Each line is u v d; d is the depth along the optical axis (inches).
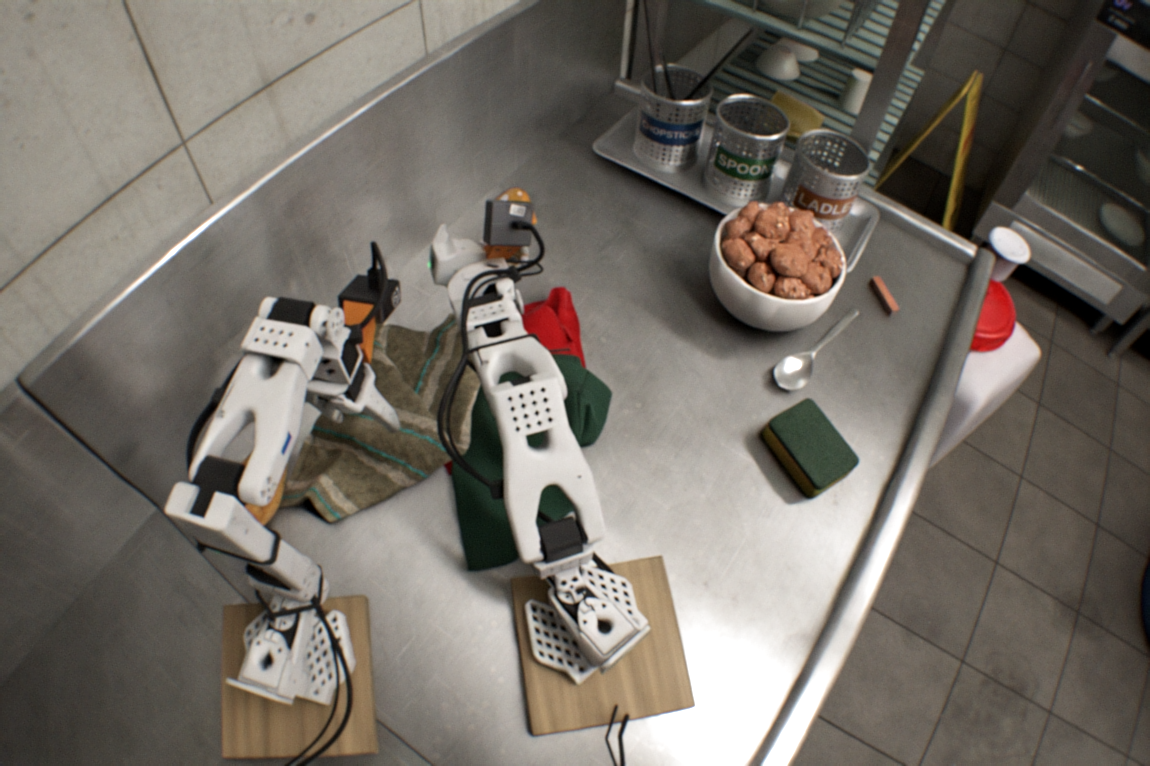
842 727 51.34
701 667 22.93
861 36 37.28
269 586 19.51
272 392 17.14
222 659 21.64
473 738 21.29
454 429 27.44
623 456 27.71
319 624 22.13
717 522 26.16
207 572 24.03
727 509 26.48
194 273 21.77
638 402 29.18
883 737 50.65
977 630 55.85
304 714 20.82
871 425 28.82
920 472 26.58
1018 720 50.59
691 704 21.64
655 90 35.64
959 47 78.73
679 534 25.86
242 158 22.12
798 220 30.24
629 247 34.33
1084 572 58.69
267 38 20.14
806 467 26.18
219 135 20.68
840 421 28.90
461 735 21.33
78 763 19.11
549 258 33.72
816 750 50.29
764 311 29.22
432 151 30.20
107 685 21.01
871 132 36.51
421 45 26.85
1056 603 56.95
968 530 61.77
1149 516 62.12
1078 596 57.23
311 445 27.19
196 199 21.24
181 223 21.17
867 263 34.48
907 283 33.81
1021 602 57.22
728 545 25.62
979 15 73.65
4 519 18.24
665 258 33.98
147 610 22.90
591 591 21.76
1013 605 57.09
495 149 34.63
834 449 26.66
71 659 21.36
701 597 24.44
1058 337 76.72
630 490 26.87
